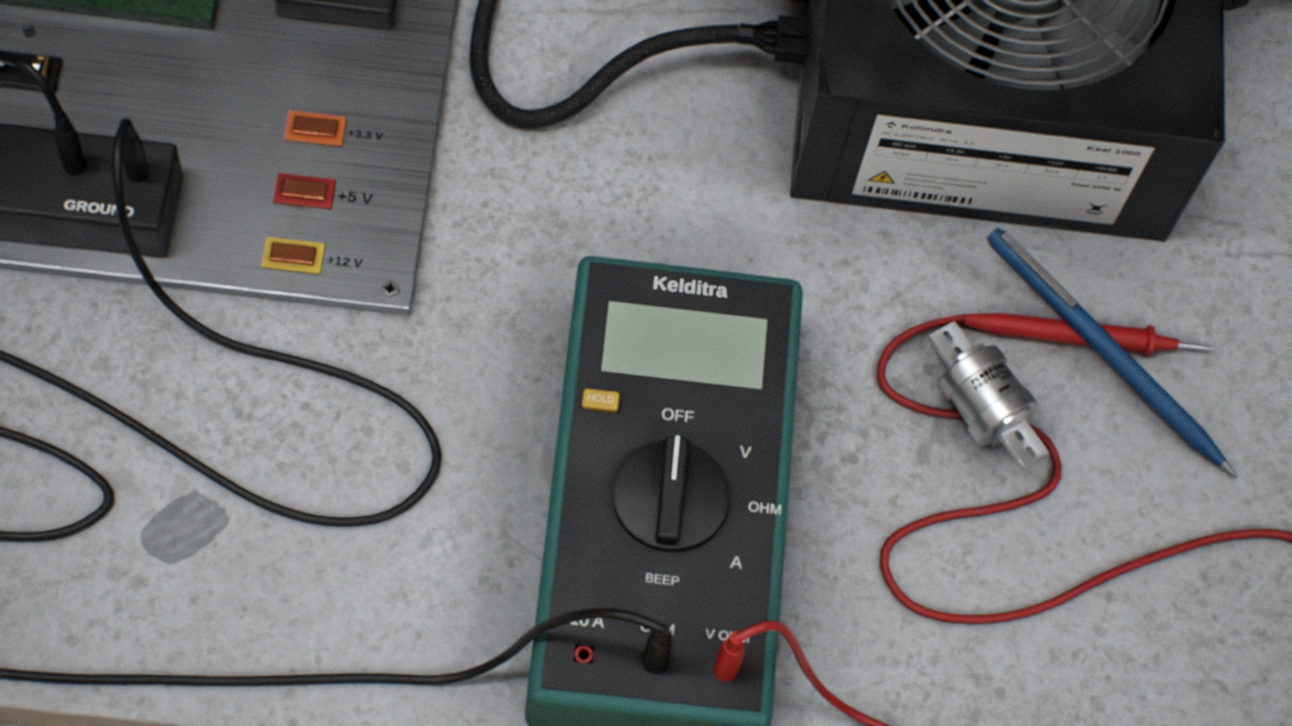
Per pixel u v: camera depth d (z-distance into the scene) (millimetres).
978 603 934
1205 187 1020
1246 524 956
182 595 912
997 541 946
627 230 991
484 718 901
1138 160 948
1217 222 1013
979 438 943
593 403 908
